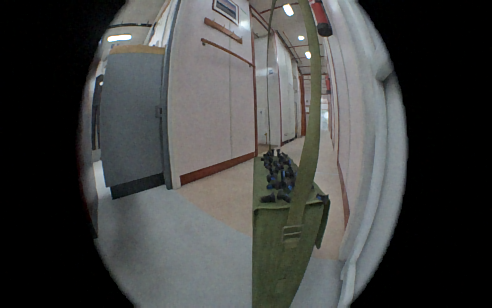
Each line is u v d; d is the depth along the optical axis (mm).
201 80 1018
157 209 591
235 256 374
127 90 610
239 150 1482
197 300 206
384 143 106
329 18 507
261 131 2795
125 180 641
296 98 3866
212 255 374
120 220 396
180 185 888
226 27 1176
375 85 107
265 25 1996
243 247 413
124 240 299
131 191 679
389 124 91
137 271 210
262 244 147
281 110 2483
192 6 789
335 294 149
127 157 660
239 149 1482
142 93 722
